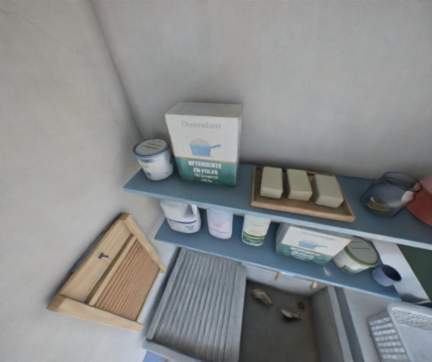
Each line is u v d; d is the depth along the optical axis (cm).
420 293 91.3
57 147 37.9
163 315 89.6
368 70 36.0
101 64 45.4
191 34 39.6
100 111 47.0
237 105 42.6
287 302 112.0
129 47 44.9
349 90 39.2
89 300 46.8
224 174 48.5
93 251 47.9
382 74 35.9
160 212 88.6
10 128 30.2
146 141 54.6
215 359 78.1
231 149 42.1
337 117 43.6
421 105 37.7
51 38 34.2
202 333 84.7
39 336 39.6
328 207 43.6
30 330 37.6
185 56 43.0
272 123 49.0
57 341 43.9
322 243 55.4
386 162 48.3
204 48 40.8
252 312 108.6
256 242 69.7
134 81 51.0
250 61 40.2
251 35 37.0
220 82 45.1
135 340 81.6
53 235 39.5
